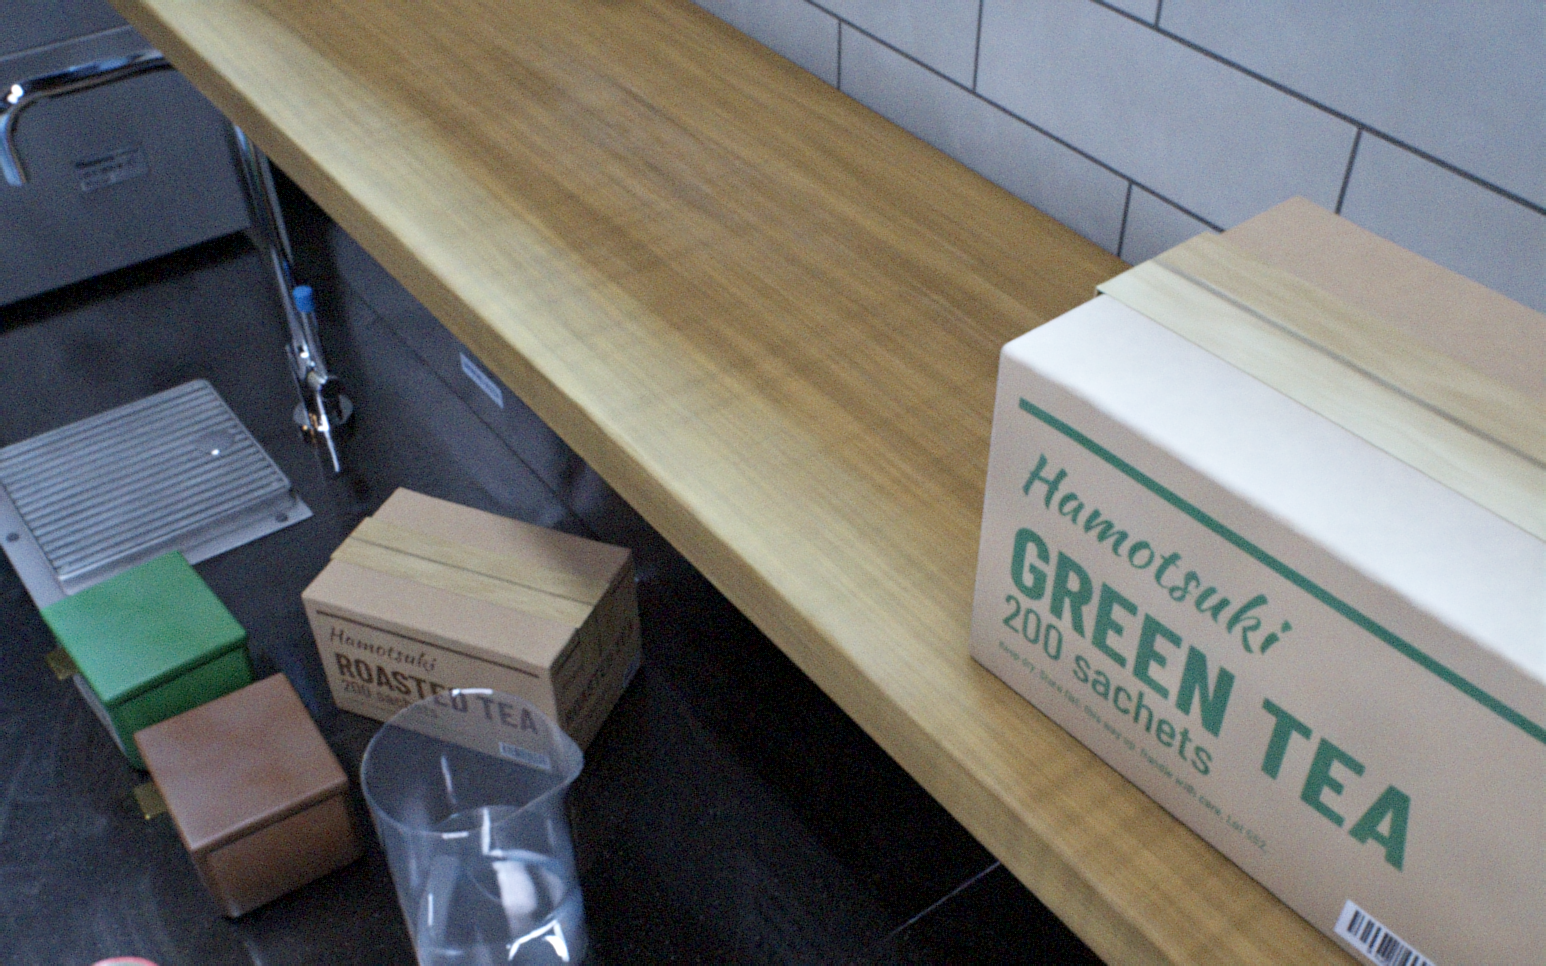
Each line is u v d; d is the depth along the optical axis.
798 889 1.059
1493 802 0.351
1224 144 0.598
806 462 0.566
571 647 1.069
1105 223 0.670
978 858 1.004
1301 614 0.371
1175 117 0.612
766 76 0.791
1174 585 0.401
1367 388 0.398
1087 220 0.678
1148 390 0.397
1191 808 0.440
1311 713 0.383
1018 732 0.472
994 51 0.680
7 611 1.246
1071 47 0.642
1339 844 0.398
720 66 0.798
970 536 0.537
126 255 1.581
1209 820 0.436
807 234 0.680
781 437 0.576
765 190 0.708
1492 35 0.492
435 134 0.742
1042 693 0.472
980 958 1.022
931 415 0.587
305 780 1.013
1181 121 0.611
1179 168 0.622
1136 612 0.418
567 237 0.676
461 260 0.662
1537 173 0.500
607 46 0.814
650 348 0.616
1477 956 0.378
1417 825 0.373
